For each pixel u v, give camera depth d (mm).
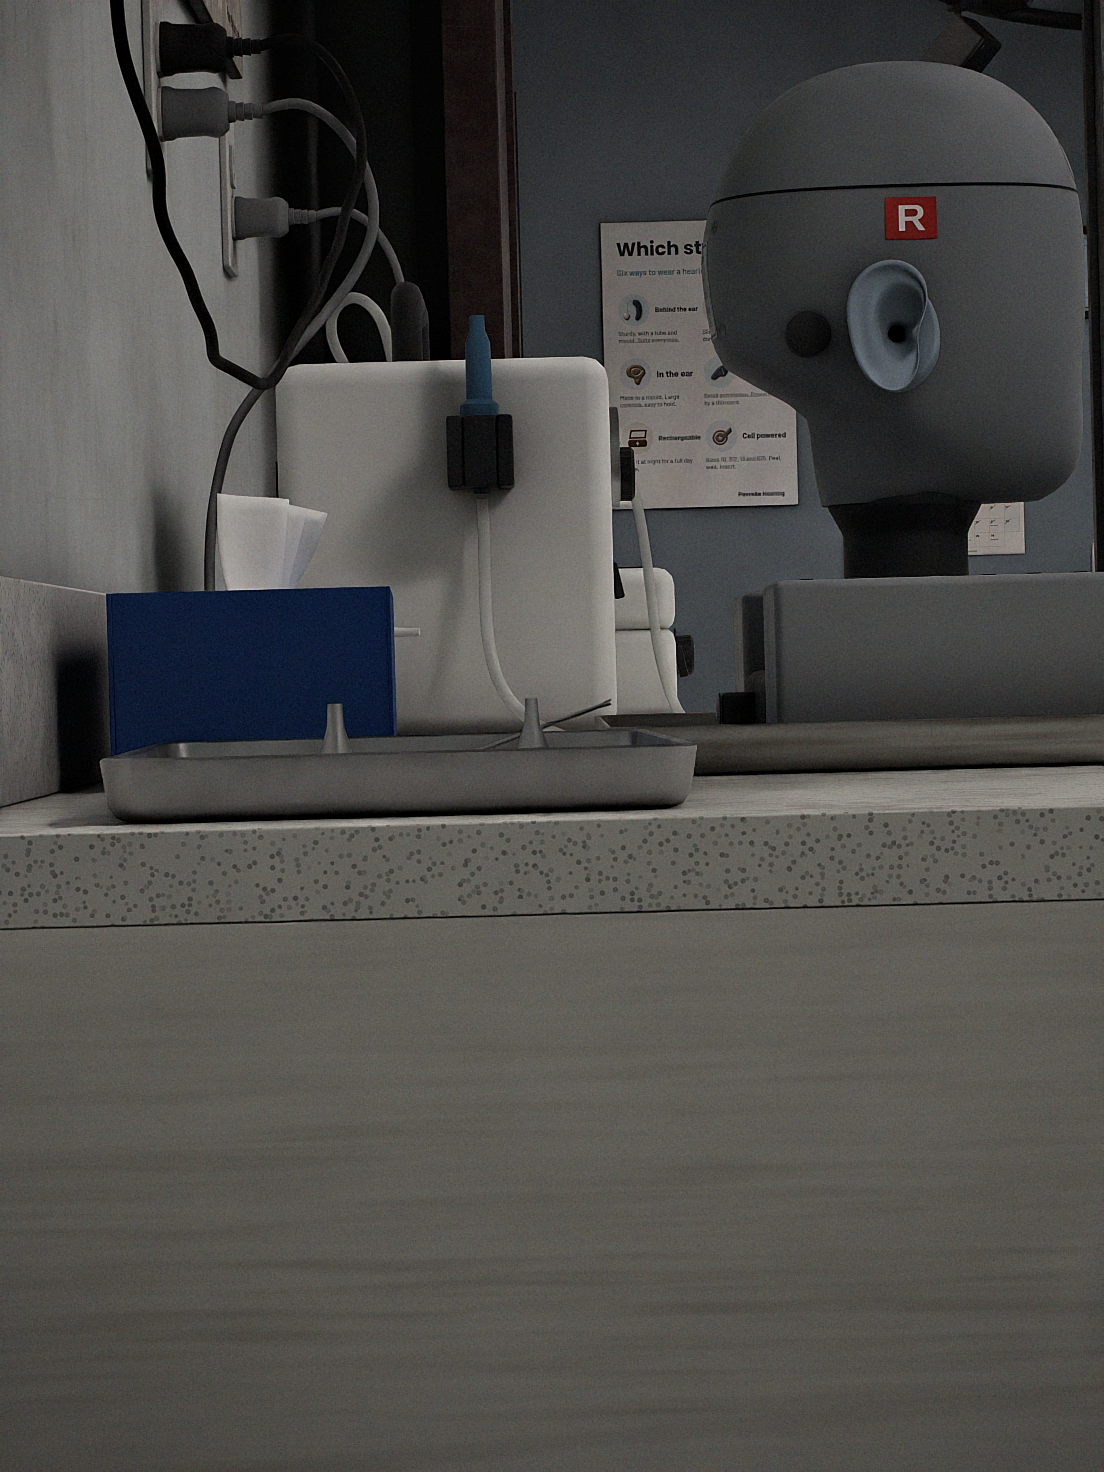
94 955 1150
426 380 2050
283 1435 1153
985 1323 1152
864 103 1693
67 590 1602
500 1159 1151
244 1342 1152
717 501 9476
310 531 1726
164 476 2165
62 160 1734
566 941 1150
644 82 9467
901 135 1684
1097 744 1548
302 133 3565
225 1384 1153
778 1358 1152
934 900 1149
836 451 1720
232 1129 1151
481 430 2014
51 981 1150
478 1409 1153
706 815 1152
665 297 9466
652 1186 1151
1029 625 1578
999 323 1682
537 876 1150
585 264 9476
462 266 2916
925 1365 1152
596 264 9476
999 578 1578
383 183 3848
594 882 1150
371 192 2140
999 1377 1152
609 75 9467
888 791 1316
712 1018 1150
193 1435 1153
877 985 1150
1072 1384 1152
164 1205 1152
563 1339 1152
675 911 1150
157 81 2133
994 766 1553
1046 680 1578
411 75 3835
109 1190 1152
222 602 1544
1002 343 1684
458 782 1201
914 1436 1153
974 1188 1151
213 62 2130
